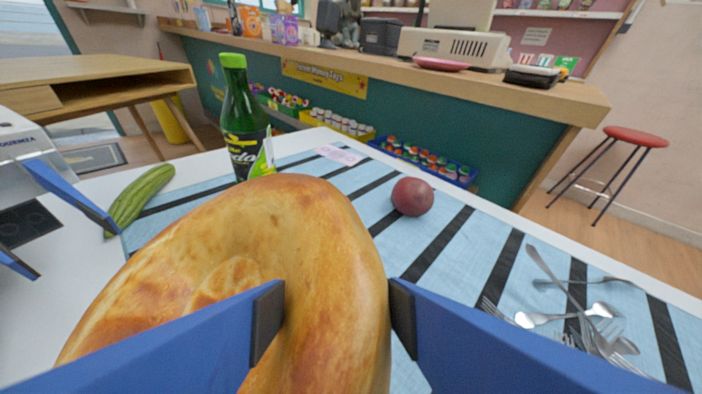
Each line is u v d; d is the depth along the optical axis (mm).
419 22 744
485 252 347
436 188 494
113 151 1825
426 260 323
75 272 258
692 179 1442
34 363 188
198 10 1325
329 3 840
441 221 399
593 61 1442
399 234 362
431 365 54
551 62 1683
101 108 963
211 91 2001
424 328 58
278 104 1052
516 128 551
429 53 741
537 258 275
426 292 63
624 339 251
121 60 1146
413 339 64
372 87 798
